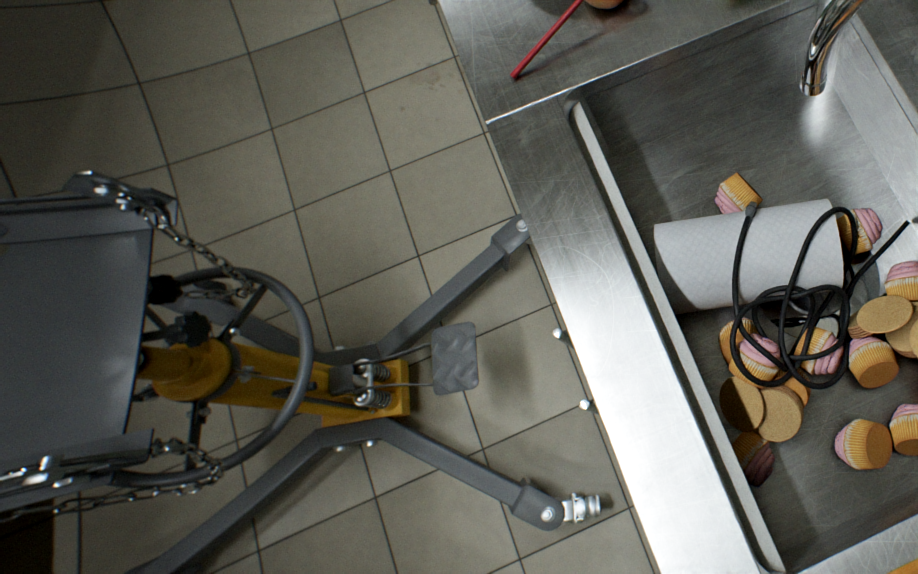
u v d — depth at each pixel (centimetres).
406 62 184.8
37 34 188.0
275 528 150.8
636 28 86.6
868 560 67.9
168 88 183.9
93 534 152.3
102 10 190.4
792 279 85.8
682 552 68.5
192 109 182.0
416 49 185.9
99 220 91.2
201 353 107.7
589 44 86.1
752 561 68.1
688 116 102.1
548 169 81.2
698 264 85.5
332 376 133.5
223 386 108.8
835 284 88.7
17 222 91.2
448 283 155.9
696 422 72.2
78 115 181.5
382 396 143.8
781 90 106.1
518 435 155.3
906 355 89.4
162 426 158.1
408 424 156.6
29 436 83.8
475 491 152.0
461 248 168.8
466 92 181.6
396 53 185.7
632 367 74.0
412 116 179.9
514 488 142.5
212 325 164.7
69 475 78.7
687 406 72.7
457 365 132.6
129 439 82.9
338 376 133.5
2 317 88.0
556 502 140.8
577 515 141.0
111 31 188.7
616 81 86.8
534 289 165.3
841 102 105.2
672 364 74.2
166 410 159.1
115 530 152.3
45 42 187.4
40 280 89.3
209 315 155.1
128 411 84.3
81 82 184.3
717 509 69.6
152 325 165.1
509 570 147.1
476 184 173.8
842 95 103.9
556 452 154.0
